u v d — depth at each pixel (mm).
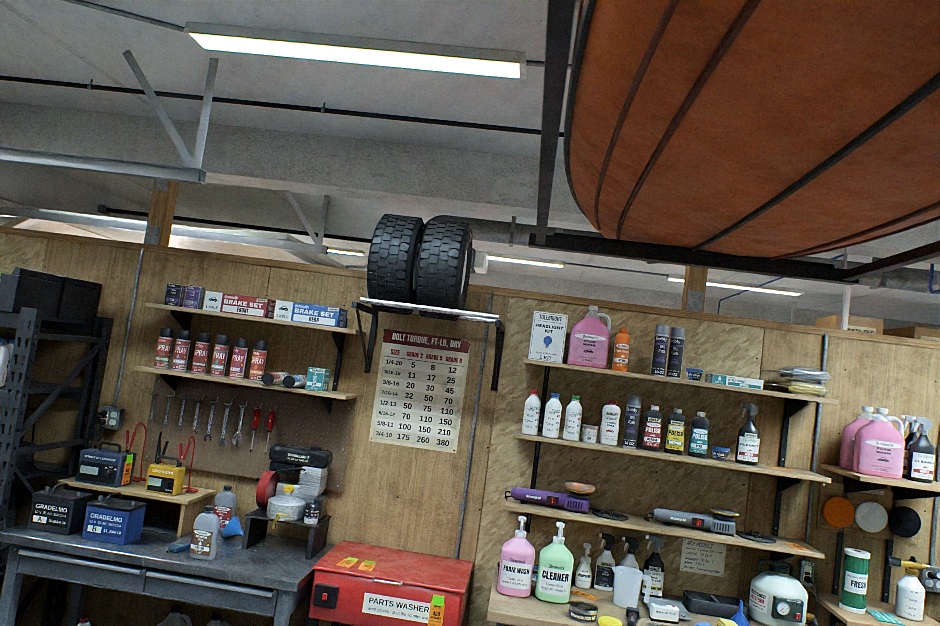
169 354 3381
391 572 2941
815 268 1657
